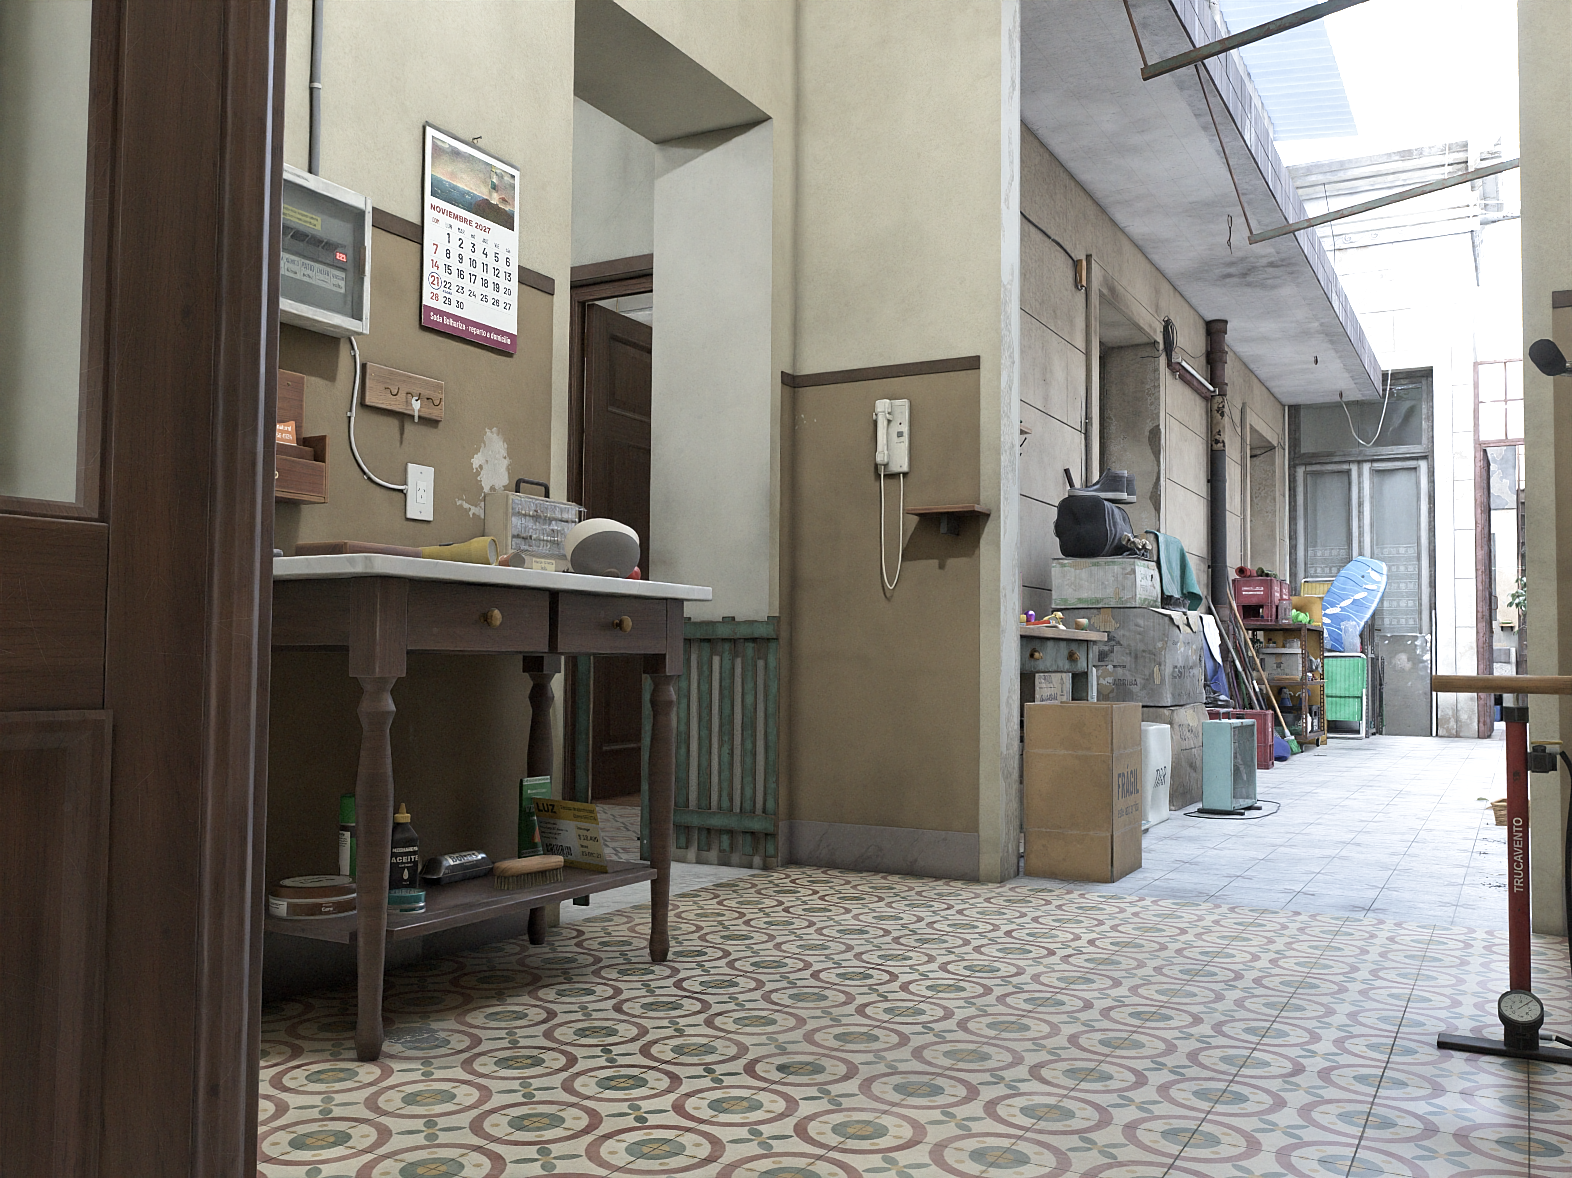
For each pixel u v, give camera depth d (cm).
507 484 306.2
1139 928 322.8
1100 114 621.4
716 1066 209.7
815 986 262.1
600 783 613.3
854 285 418.9
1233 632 1003.2
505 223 305.1
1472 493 1226.7
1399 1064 214.0
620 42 368.4
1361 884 391.3
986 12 401.2
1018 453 406.6
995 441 393.7
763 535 413.7
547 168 320.8
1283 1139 179.6
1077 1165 169.6
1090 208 728.5
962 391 399.3
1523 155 329.7
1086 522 610.2
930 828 398.1
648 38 365.9
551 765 300.4
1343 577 1285.3
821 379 422.5
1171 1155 173.3
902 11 414.9
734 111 413.9
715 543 422.1
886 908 346.2
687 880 387.6
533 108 316.5
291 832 251.3
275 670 248.6
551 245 321.7
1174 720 589.1
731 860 414.1
